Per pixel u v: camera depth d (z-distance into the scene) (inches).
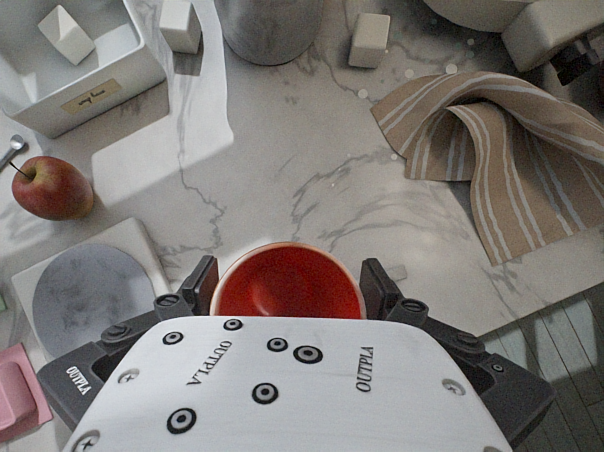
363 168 12.16
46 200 10.61
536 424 3.61
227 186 12.52
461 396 2.82
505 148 11.17
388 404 2.64
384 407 2.61
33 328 12.28
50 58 12.93
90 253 11.93
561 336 45.07
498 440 2.45
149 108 12.75
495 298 11.80
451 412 2.63
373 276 5.63
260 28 10.45
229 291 6.84
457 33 11.96
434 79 11.48
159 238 12.69
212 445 2.27
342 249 12.20
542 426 45.17
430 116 11.16
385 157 12.11
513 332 45.52
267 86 12.44
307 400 2.64
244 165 12.48
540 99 9.75
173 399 2.71
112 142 12.85
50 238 13.00
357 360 3.16
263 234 12.41
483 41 11.90
